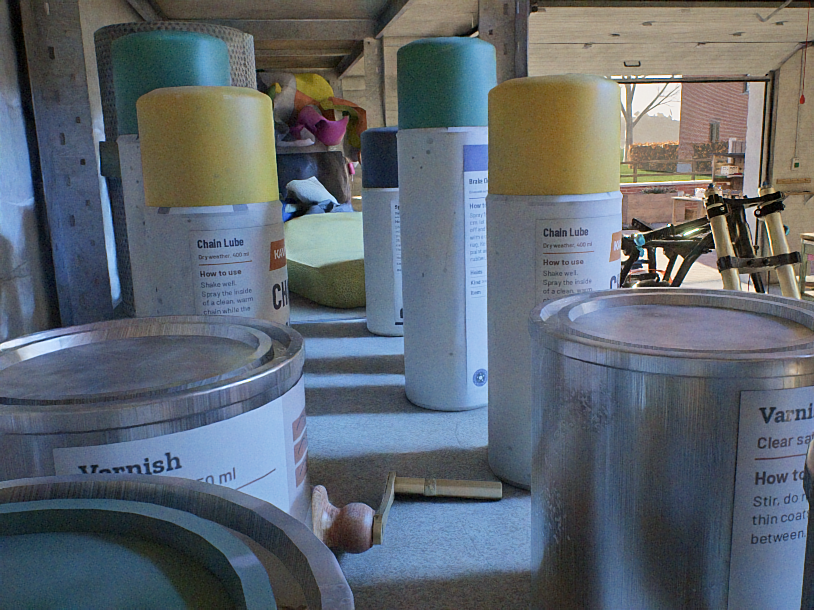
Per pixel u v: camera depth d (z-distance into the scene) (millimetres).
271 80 1745
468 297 473
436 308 475
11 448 168
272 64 2293
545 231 341
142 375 203
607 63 6989
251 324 248
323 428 467
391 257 675
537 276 346
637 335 229
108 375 204
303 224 1117
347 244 1059
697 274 8734
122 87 398
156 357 221
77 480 128
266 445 193
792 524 199
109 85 754
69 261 712
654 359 194
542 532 239
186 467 176
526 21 712
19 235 620
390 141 655
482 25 739
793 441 194
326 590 93
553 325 245
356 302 824
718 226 2542
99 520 118
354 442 443
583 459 215
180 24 731
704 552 201
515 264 352
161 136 333
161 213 340
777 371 188
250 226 346
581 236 341
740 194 14126
